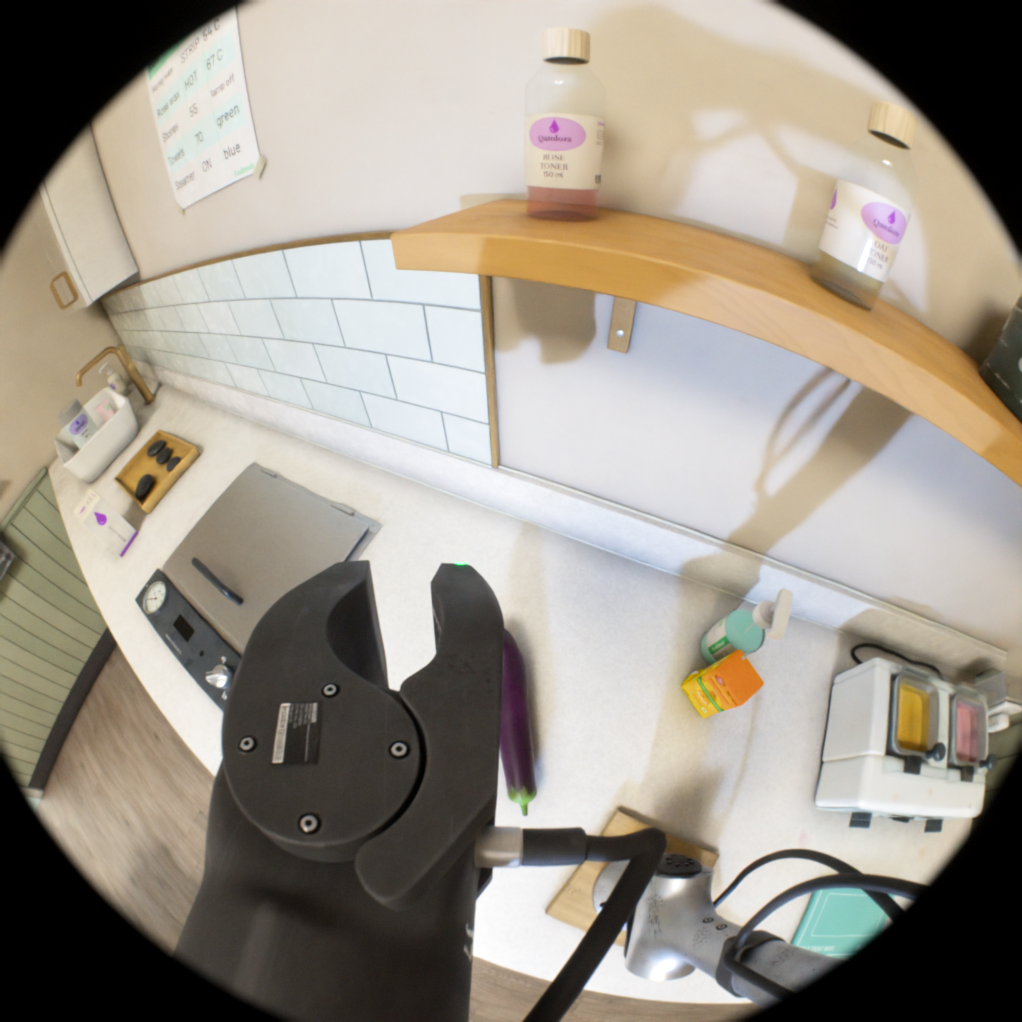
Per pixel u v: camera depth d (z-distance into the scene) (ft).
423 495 2.045
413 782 0.185
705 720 1.279
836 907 0.570
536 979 1.782
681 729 1.268
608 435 1.362
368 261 1.146
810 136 0.394
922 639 1.152
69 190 0.818
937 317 0.483
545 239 0.499
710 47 0.337
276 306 1.511
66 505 2.075
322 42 0.494
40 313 1.763
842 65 0.212
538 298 1.065
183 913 1.613
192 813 2.589
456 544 1.849
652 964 0.449
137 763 2.786
